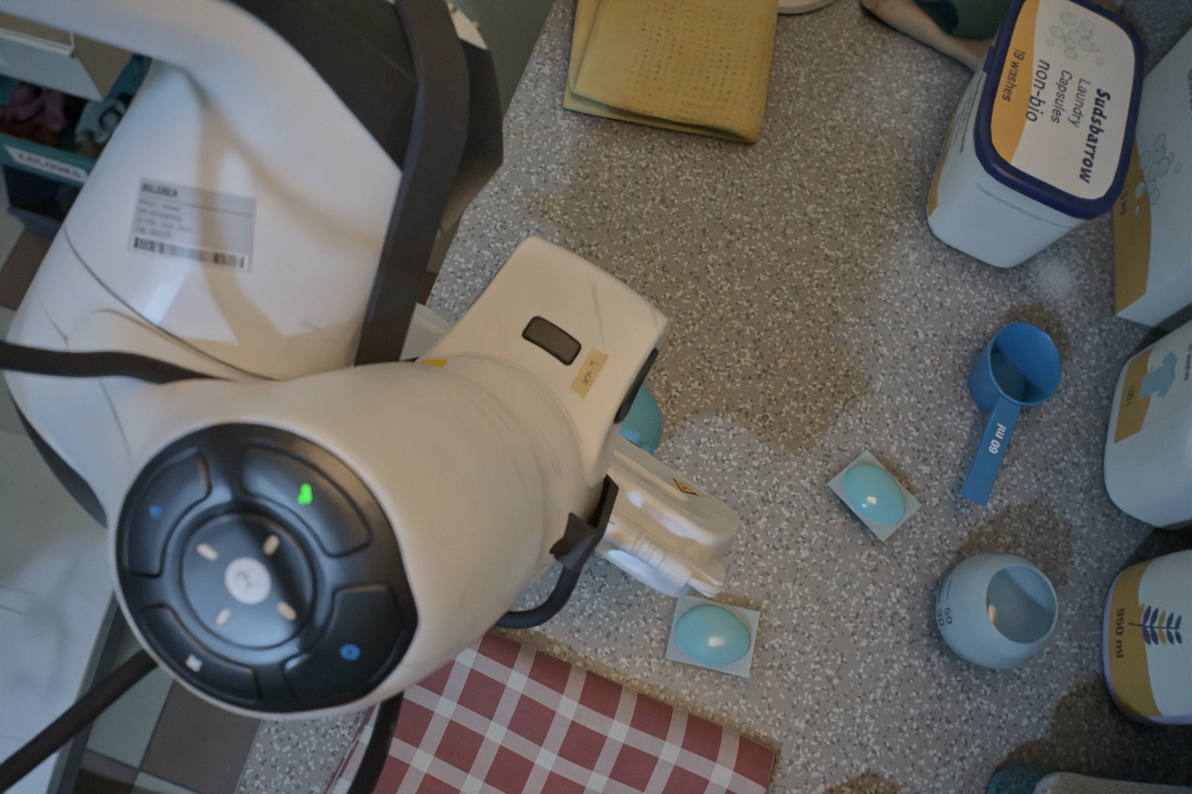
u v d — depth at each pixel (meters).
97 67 1.000
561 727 0.500
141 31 0.183
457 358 0.308
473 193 0.264
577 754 0.499
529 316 0.325
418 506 0.197
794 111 0.683
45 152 1.198
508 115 0.658
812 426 0.594
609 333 0.322
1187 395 0.525
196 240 0.224
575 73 0.654
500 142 0.260
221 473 0.187
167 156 0.222
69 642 0.580
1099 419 0.616
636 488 0.379
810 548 0.565
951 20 0.723
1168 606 0.500
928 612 0.557
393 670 0.201
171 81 0.221
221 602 0.192
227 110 0.214
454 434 0.225
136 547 0.192
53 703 0.566
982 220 0.601
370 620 0.192
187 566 0.190
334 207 0.230
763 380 0.602
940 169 0.647
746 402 0.595
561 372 0.320
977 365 0.600
